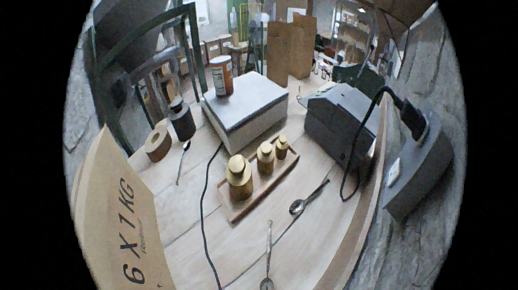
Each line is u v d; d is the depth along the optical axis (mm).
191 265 198
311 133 434
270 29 511
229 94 418
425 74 88
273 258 229
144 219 180
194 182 333
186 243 227
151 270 114
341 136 329
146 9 254
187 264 197
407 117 77
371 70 518
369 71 532
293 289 184
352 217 268
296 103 588
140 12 234
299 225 273
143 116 833
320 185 324
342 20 2135
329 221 272
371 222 191
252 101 406
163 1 304
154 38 412
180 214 270
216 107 388
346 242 204
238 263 219
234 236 255
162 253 186
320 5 4871
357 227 199
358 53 2358
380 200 207
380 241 117
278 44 494
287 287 188
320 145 428
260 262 223
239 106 389
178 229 244
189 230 249
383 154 282
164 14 295
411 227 57
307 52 674
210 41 3157
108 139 114
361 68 559
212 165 373
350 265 137
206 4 2982
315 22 580
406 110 76
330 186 332
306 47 647
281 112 478
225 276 198
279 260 226
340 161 358
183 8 343
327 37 5282
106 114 226
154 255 151
